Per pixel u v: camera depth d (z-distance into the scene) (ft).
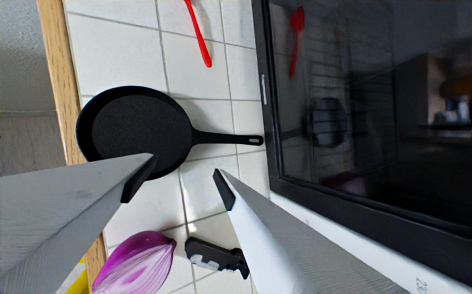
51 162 2.512
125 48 0.594
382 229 0.340
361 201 0.387
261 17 0.682
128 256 0.450
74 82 0.533
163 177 0.656
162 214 0.655
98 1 0.558
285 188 0.671
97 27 0.557
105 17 0.567
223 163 0.773
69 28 0.528
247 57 0.826
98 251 0.563
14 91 1.646
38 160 2.449
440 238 0.261
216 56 0.752
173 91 0.669
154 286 0.491
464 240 0.237
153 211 0.640
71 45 0.531
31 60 1.195
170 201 0.668
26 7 0.794
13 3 0.768
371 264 0.377
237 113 0.803
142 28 0.617
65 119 0.522
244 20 0.816
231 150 0.790
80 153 0.539
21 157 2.371
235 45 0.799
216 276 0.761
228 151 0.783
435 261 0.270
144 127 0.616
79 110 0.540
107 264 0.450
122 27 0.589
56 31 0.511
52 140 2.515
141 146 0.612
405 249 0.307
